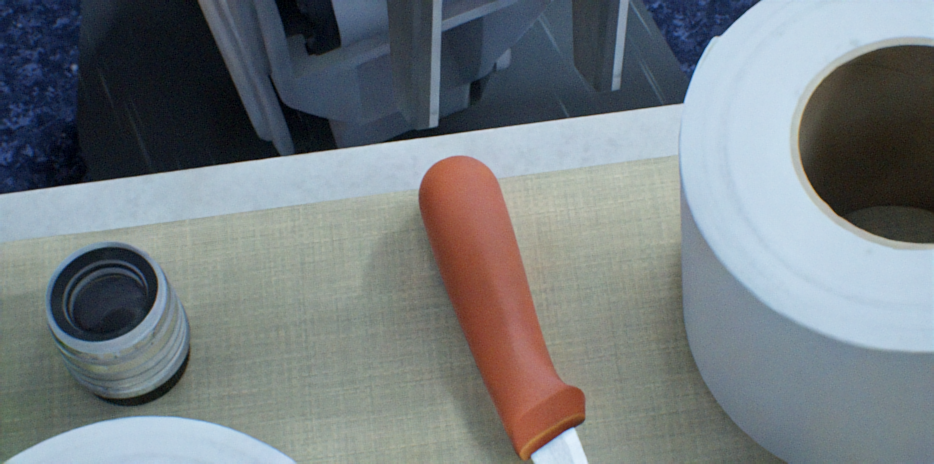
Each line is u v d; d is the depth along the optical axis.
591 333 0.799
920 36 0.724
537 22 1.729
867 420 0.708
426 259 0.822
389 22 0.716
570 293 0.808
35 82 1.960
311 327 0.812
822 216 0.691
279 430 0.791
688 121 0.716
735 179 0.702
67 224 0.847
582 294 0.808
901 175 0.792
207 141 1.701
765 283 0.681
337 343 0.807
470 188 0.807
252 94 1.547
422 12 0.688
